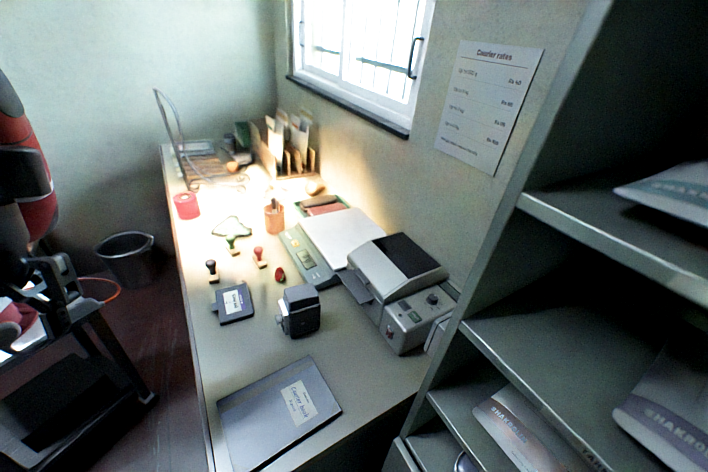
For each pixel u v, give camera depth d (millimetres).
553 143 257
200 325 750
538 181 282
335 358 712
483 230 765
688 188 230
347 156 1291
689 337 362
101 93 1478
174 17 1463
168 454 1192
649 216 257
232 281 883
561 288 456
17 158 307
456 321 393
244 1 1563
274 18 1638
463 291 369
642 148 379
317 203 1221
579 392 320
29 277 341
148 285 1881
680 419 274
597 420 298
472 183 760
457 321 391
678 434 266
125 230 1872
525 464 403
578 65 217
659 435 268
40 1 1245
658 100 321
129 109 1563
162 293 1840
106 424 1258
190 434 1251
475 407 461
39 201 724
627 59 243
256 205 1218
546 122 243
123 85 1502
